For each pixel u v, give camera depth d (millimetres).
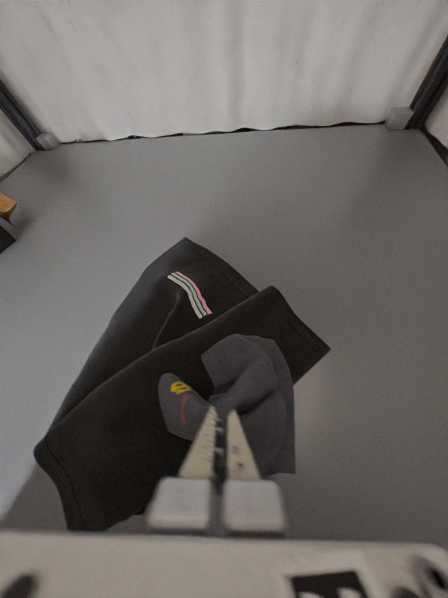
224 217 419
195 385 245
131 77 524
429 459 205
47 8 440
